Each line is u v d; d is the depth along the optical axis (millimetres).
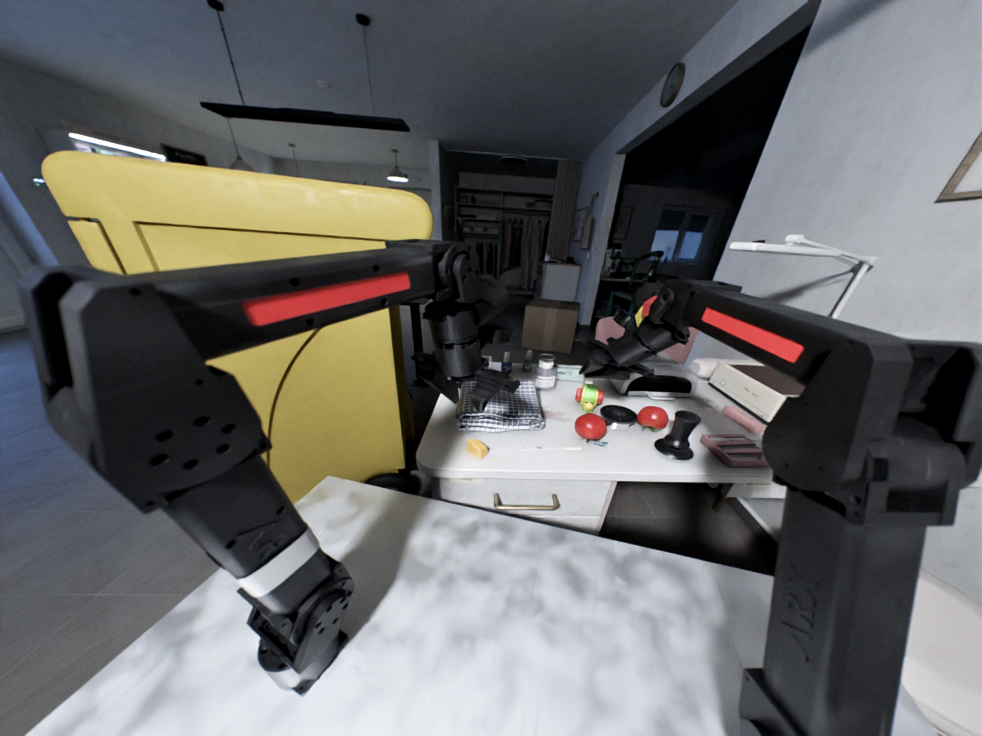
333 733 277
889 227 854
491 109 2910
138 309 123
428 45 1991
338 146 4538
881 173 879
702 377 953
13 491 1207
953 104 743
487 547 452
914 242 800
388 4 1656
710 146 3543
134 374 127
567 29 1762
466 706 298
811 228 1071
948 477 178
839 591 190
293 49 2131
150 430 137
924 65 800
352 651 331
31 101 2700
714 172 4667
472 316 357
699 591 411
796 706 211
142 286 122
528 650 341
